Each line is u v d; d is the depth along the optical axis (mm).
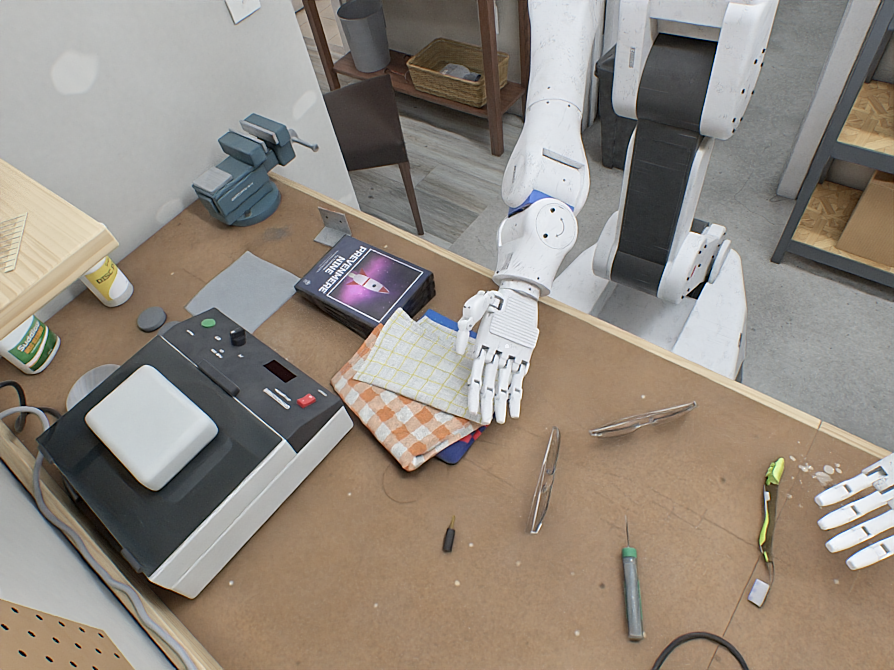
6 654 352
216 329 877
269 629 706
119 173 1084
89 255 398
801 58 2630
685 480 732
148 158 1116
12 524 650
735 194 2210
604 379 832
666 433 771
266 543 769
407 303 920
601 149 2359
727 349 1411
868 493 688
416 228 2373
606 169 2401
